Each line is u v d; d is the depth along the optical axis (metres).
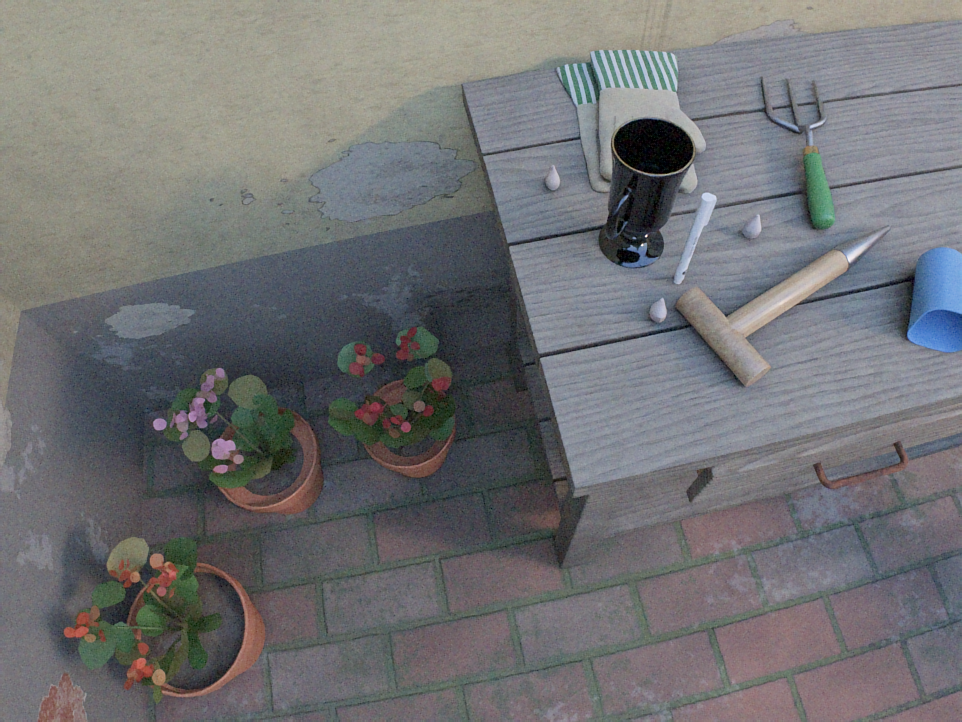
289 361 1.492
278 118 0.900
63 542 1.128
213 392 1.179
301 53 0.816
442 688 1.240
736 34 0.908
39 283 1.087
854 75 0.838
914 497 1.344
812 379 0.628
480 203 1.145
